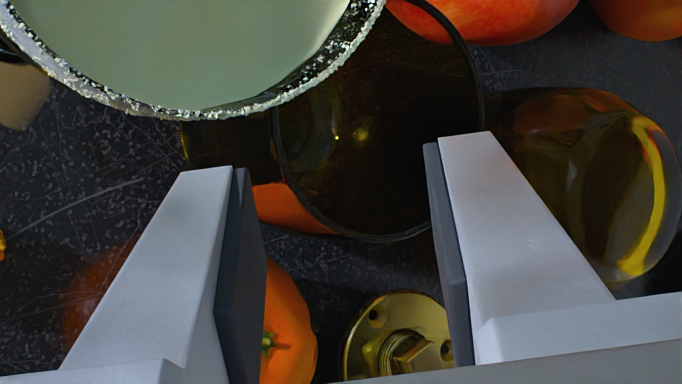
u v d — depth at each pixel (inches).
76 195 14.94
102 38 9.64
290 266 16.70
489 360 3.51
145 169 15.44
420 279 17.95
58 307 14.88
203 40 10.14
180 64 10.03
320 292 16.99
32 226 14.65
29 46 8.94
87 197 15.02
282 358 14.62
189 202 5.30
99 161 15.09
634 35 18.81
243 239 5.19
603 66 19.83
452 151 5.44
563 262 4.24
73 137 14.88
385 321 16.99
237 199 5.39
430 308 17.41
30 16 9.29
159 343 4.10
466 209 4.80
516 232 4.53
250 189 5.66
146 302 4.41
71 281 14.96
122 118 15.23
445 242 4.80
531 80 18.98
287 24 10.58
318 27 10.75
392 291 17.08
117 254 15.28
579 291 4.02
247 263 5.21
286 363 14.64
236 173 5.63
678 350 2.85
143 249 4.88
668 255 20.92
